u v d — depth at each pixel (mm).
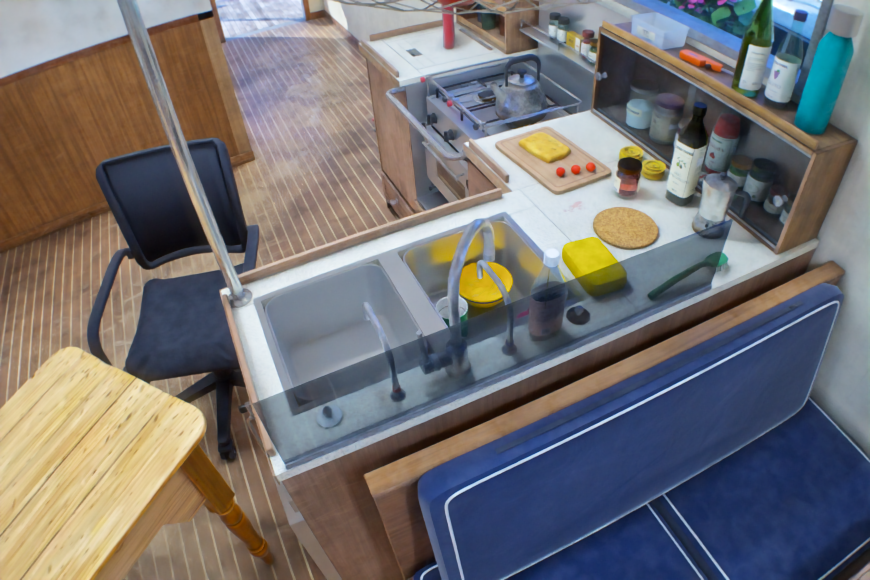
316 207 3112
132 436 1256
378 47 2359
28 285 2822
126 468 1200
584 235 1462
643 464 1281
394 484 1051
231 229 2001
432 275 1537
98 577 1108
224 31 5245
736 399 1328
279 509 1959
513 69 2292
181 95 3007
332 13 5039
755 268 1365
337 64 4431
